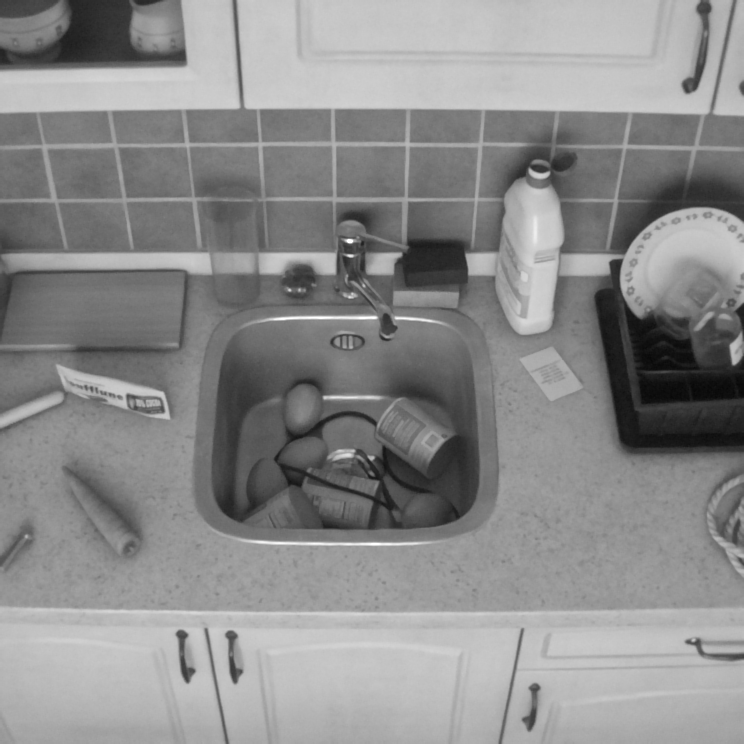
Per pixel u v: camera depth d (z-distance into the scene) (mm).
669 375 1789
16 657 1763
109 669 1783
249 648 1734
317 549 1690
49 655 1757
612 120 1809
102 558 1678
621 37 1347
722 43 1350
